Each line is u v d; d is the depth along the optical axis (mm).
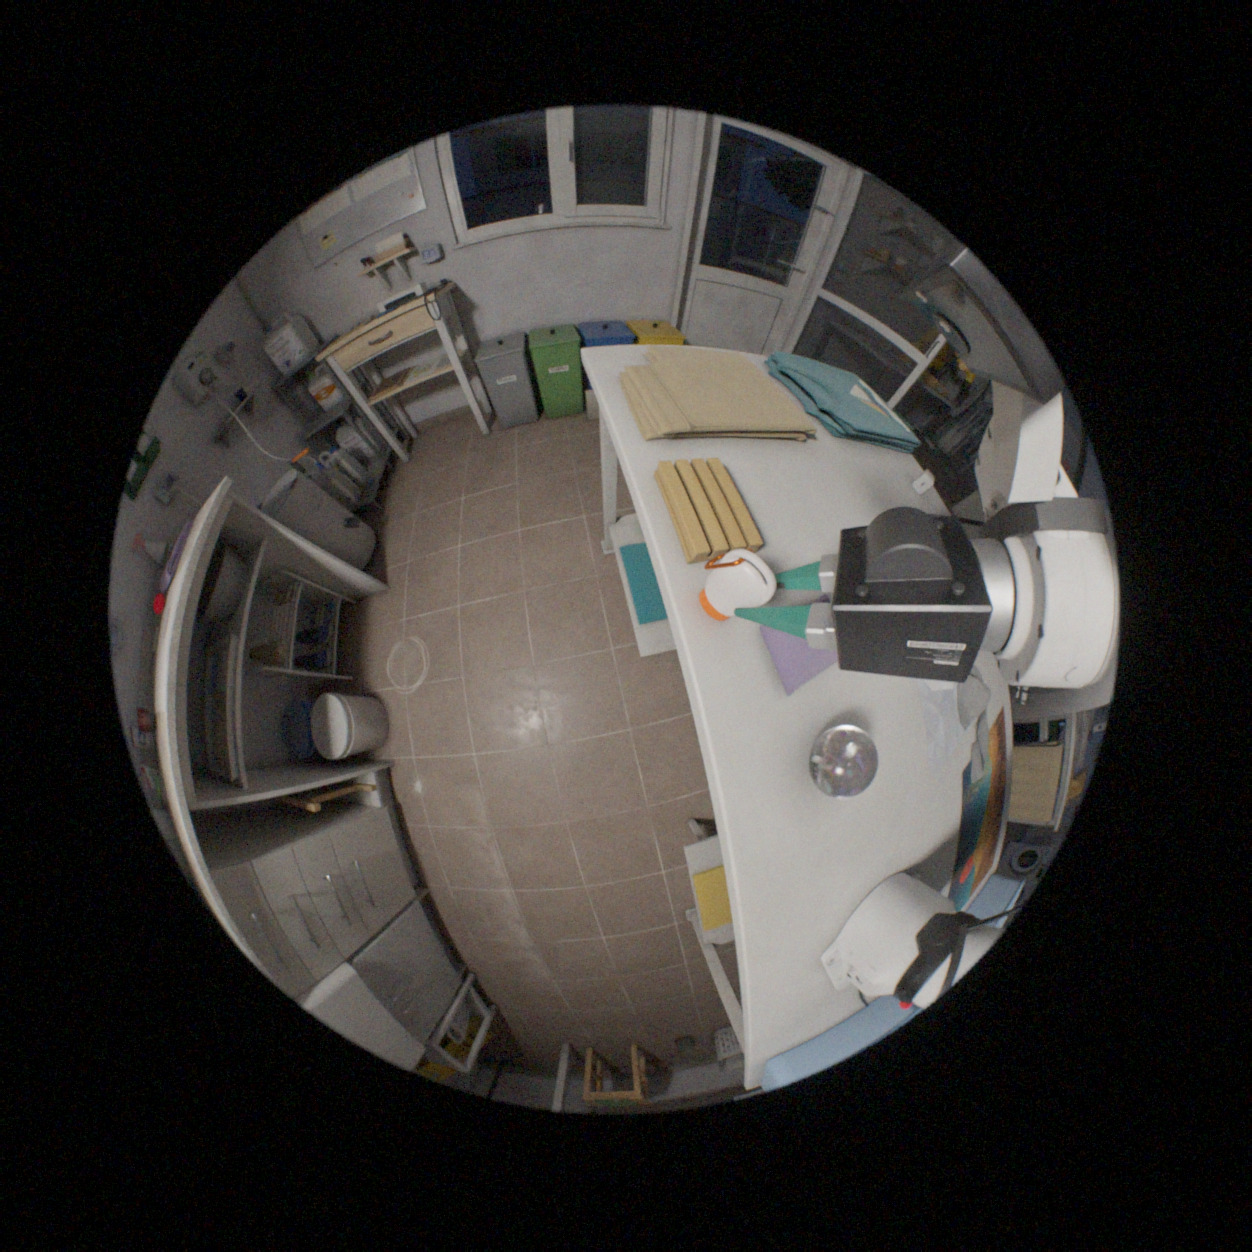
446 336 755
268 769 452
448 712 926
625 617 1054
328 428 980
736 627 225
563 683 975
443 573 1105
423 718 912
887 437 309
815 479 287
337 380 693
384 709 903
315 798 470
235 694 304
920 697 199
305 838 322
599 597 1077
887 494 293
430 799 810
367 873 449
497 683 968
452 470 1305
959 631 56
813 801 175
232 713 281
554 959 583
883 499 289
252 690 515
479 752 885
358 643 995
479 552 1137
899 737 187
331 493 957
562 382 1204
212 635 345
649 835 803
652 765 888
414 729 896
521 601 1069
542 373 1119
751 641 221
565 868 753
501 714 933
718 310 1100
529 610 1058
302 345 417
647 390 295
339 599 937
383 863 537
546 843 785
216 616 300
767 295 939
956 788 154
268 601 670
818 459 302
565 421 1419
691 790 857
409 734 888
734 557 163
